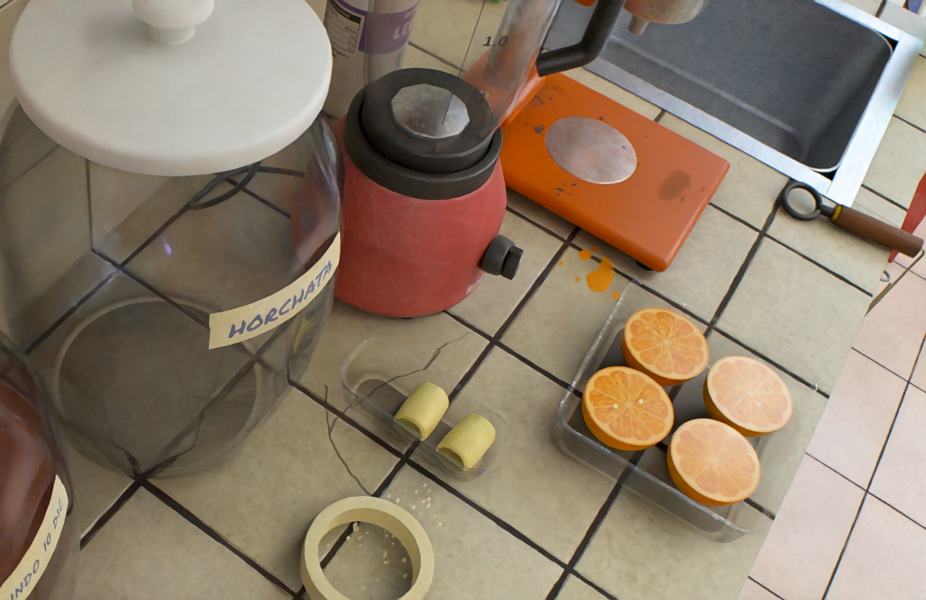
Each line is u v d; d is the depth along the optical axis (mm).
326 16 919
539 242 908
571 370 829
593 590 720
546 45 1066
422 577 697
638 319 811
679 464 735
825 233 929
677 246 881
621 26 1334
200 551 731
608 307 868
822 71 1190
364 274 810
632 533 746
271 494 758
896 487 1791
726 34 1244
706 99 1289
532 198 919
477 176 747
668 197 913
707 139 996
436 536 742
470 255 795
